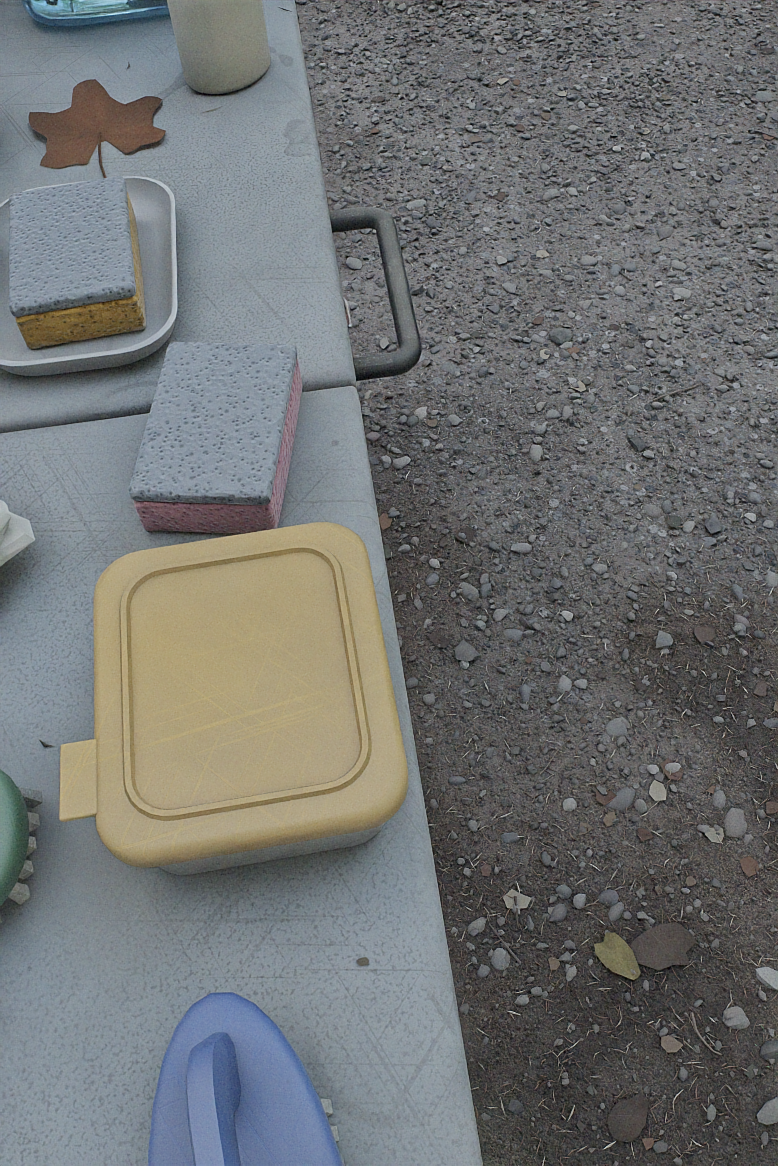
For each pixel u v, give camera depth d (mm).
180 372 526
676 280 1708
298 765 384
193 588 429
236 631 417
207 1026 355
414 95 2020
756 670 1318
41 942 407
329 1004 389
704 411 1557
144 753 390
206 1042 328
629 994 1113
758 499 1460
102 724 397
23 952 406
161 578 433
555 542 1438
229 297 602
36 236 584
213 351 533
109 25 768
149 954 403
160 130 691
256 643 413
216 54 687
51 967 402
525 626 1369
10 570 505
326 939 402
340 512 514
